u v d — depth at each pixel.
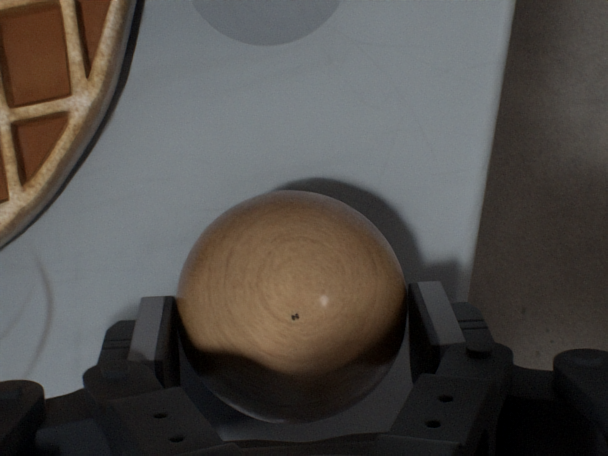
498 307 1.143
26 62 0.296
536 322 1.143
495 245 1.145
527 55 1.149
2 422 0.211
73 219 0.307
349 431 0.305
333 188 0.307
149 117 0.308
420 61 0.308
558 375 0.222
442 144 0.307
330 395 0.253
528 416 0.224
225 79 0.308
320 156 0.307
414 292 0.263
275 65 0.308
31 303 0.307
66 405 0.228
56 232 0.307
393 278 0.260
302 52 0.308
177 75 0.308
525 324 1.143
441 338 0.239
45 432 0.220
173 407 0.202
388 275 0.258
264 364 0.245
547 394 0.223
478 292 1.144
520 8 1.150
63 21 0.291
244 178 0.307
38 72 0.296
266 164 0.307
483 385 0.205
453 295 0.306
